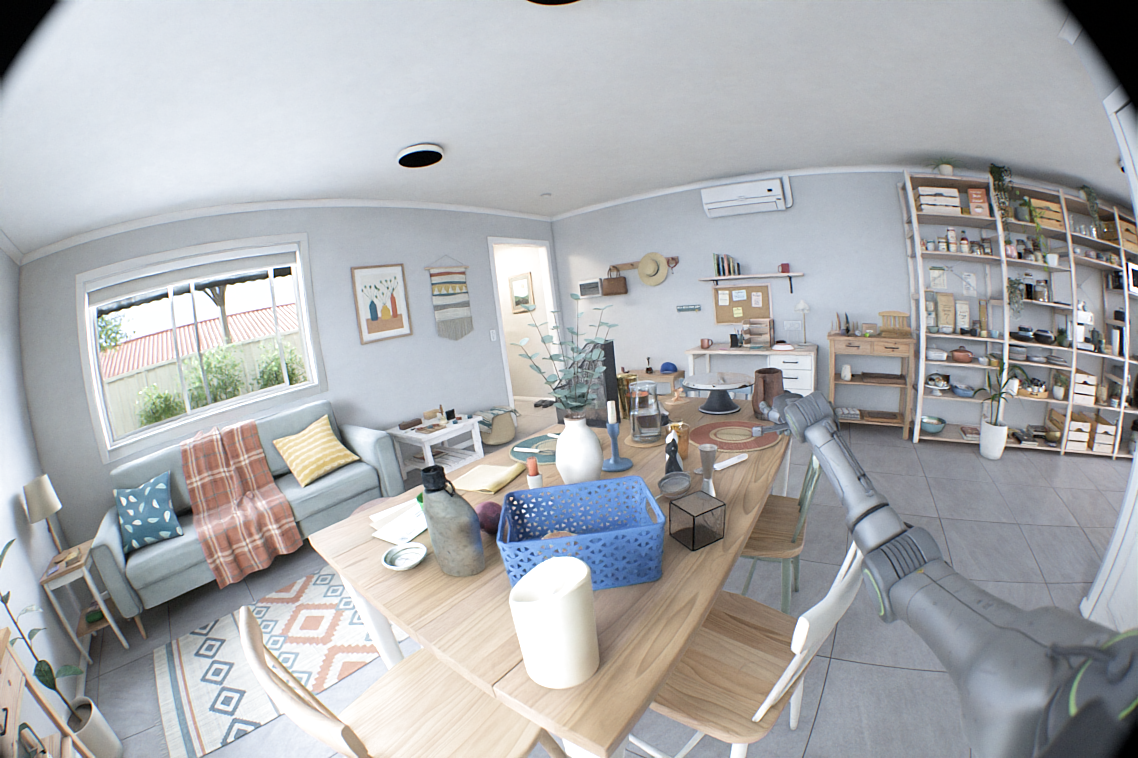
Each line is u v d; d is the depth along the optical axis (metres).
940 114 1.223
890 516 0.422
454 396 3.933
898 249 2.603
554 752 0.752
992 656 0.126
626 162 2.983
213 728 0.829
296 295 2.689
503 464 1.289
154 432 1.808
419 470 3.547
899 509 1.794
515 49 1.289
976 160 1.582
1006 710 0.081
